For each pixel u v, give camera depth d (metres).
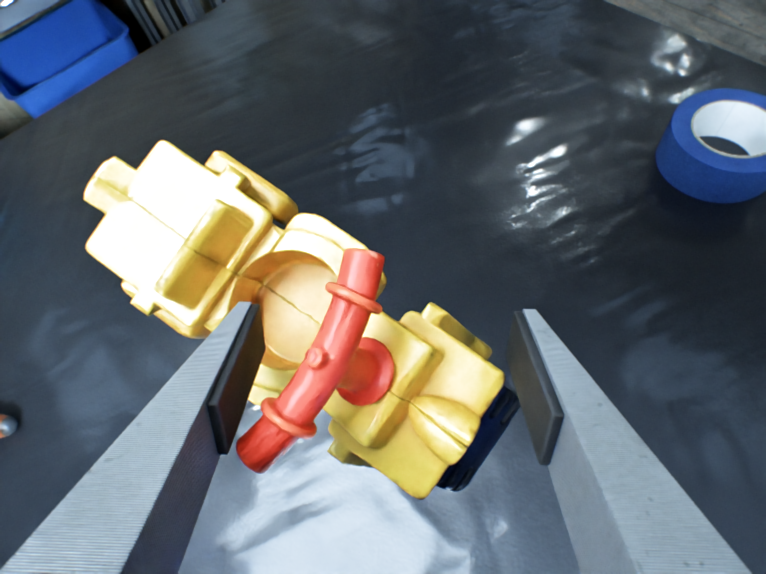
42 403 0.519
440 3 0.753
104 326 0.555
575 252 0.512
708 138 0.558
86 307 0.571
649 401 0.431
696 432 0.414
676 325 0.460
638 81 0.615
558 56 0.658
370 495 0.428
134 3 1.569
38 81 1.380
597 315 0.476
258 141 0.664
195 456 0.080
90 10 1.357
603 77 0.627
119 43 1.212
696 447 0.408
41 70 1.369
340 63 0.718
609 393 0.439
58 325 0.565
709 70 0.607
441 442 0.105
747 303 0.460
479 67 0.670
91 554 0.060
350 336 0.093
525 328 0.104
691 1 1.755
